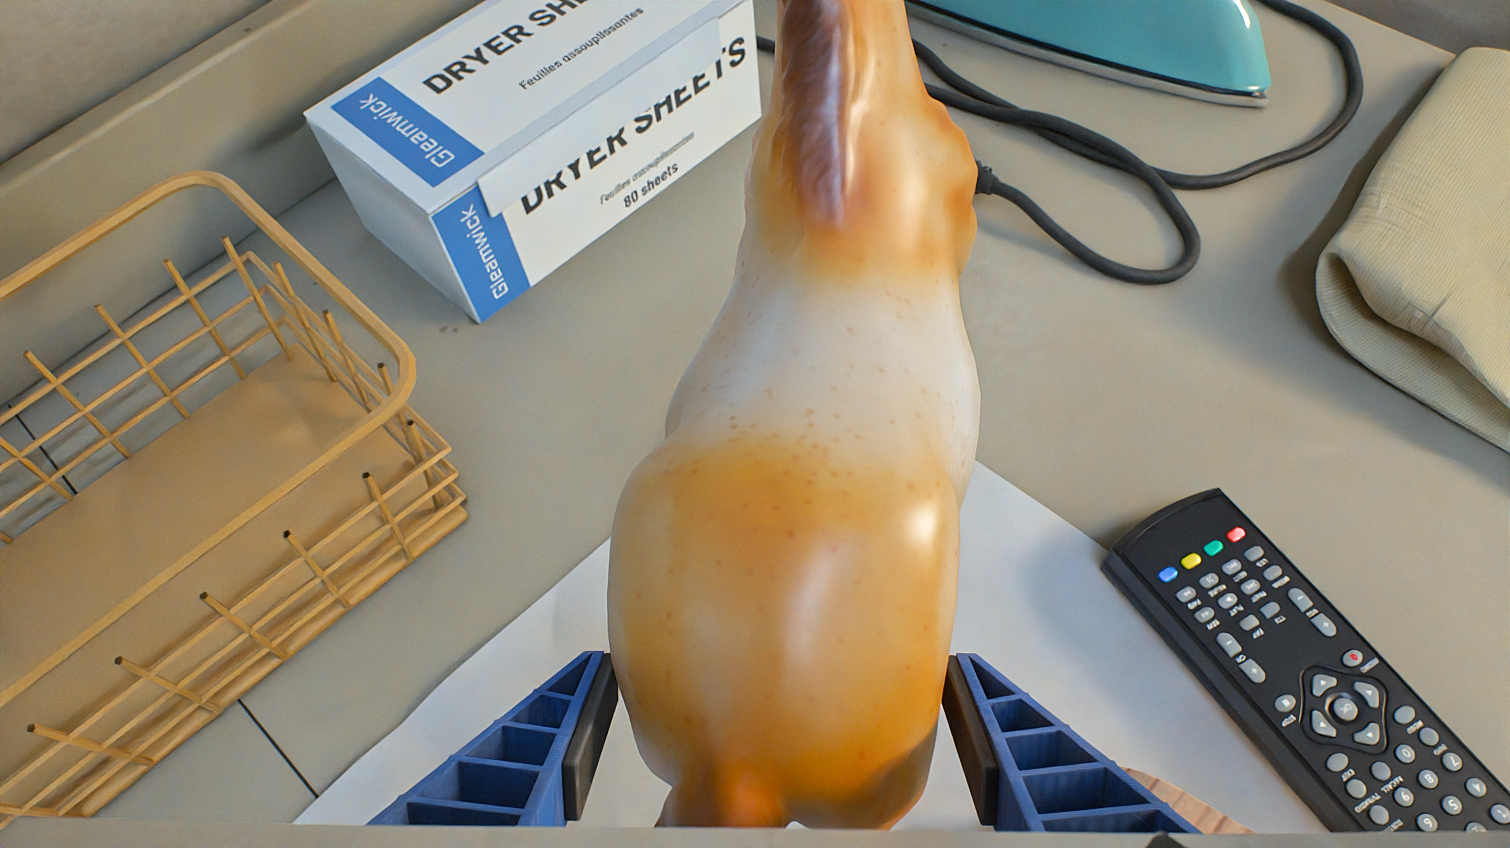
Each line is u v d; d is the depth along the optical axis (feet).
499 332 1.569
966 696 0.471
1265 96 1.683
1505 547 1.272
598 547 1.363
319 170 1.736
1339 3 3.049
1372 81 1.720
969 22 1.832
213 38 1.520
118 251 1.557
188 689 1.283
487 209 1.450
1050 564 1.299
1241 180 1.612
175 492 1.439
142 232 1.569
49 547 1.407
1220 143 1.666
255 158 1.637
